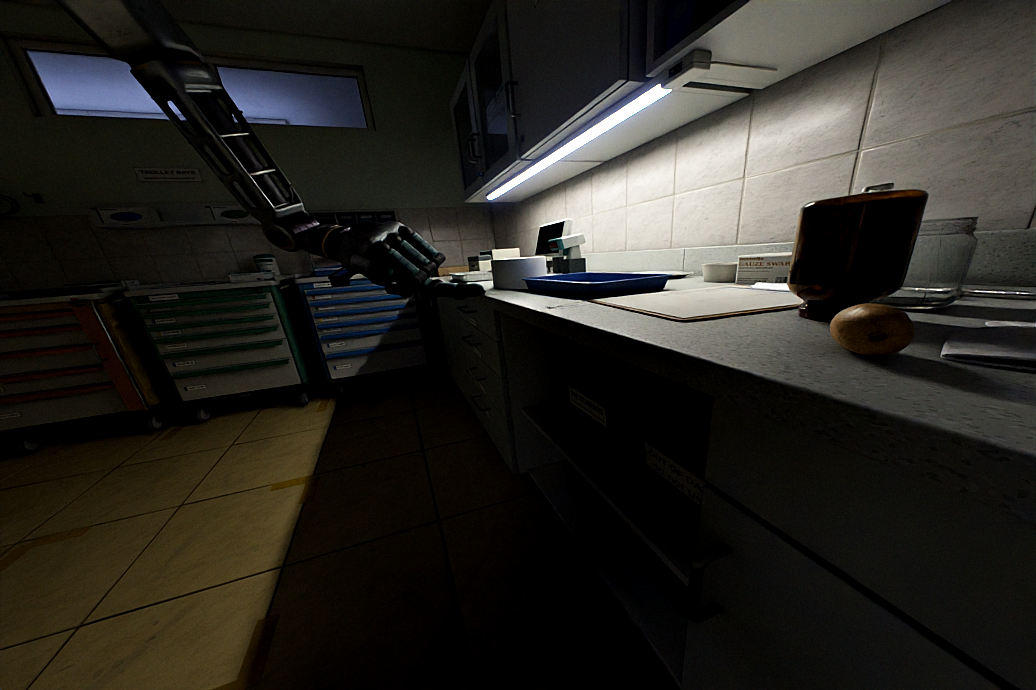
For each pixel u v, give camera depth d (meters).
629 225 1.159
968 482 0.141
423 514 1.043
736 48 0.547
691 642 0.402
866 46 0.556
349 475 1.264
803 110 0.650
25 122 1.628
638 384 0.742
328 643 0.702
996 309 0.341
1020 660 0.164
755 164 0.749
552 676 0.622
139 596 0.835
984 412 0.156
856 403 0.173
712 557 0.309
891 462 0.163
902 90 0.530
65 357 1.521
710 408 0.644
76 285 1.702
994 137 0.463
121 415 1.648
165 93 0.437
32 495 1.274
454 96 1.587
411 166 2.209
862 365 0.221
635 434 0.709
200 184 1.898
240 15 1.685
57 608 0.819
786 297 0.470
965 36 0.467
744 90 0.714
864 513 0.211
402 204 2.255
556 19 0.760
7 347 1.449
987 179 0.475
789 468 0.249
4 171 1.651
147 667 0.680
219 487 1.245
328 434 1.588
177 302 1.575
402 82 2.066
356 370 1.947
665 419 0.614
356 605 0.777
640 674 0.616
